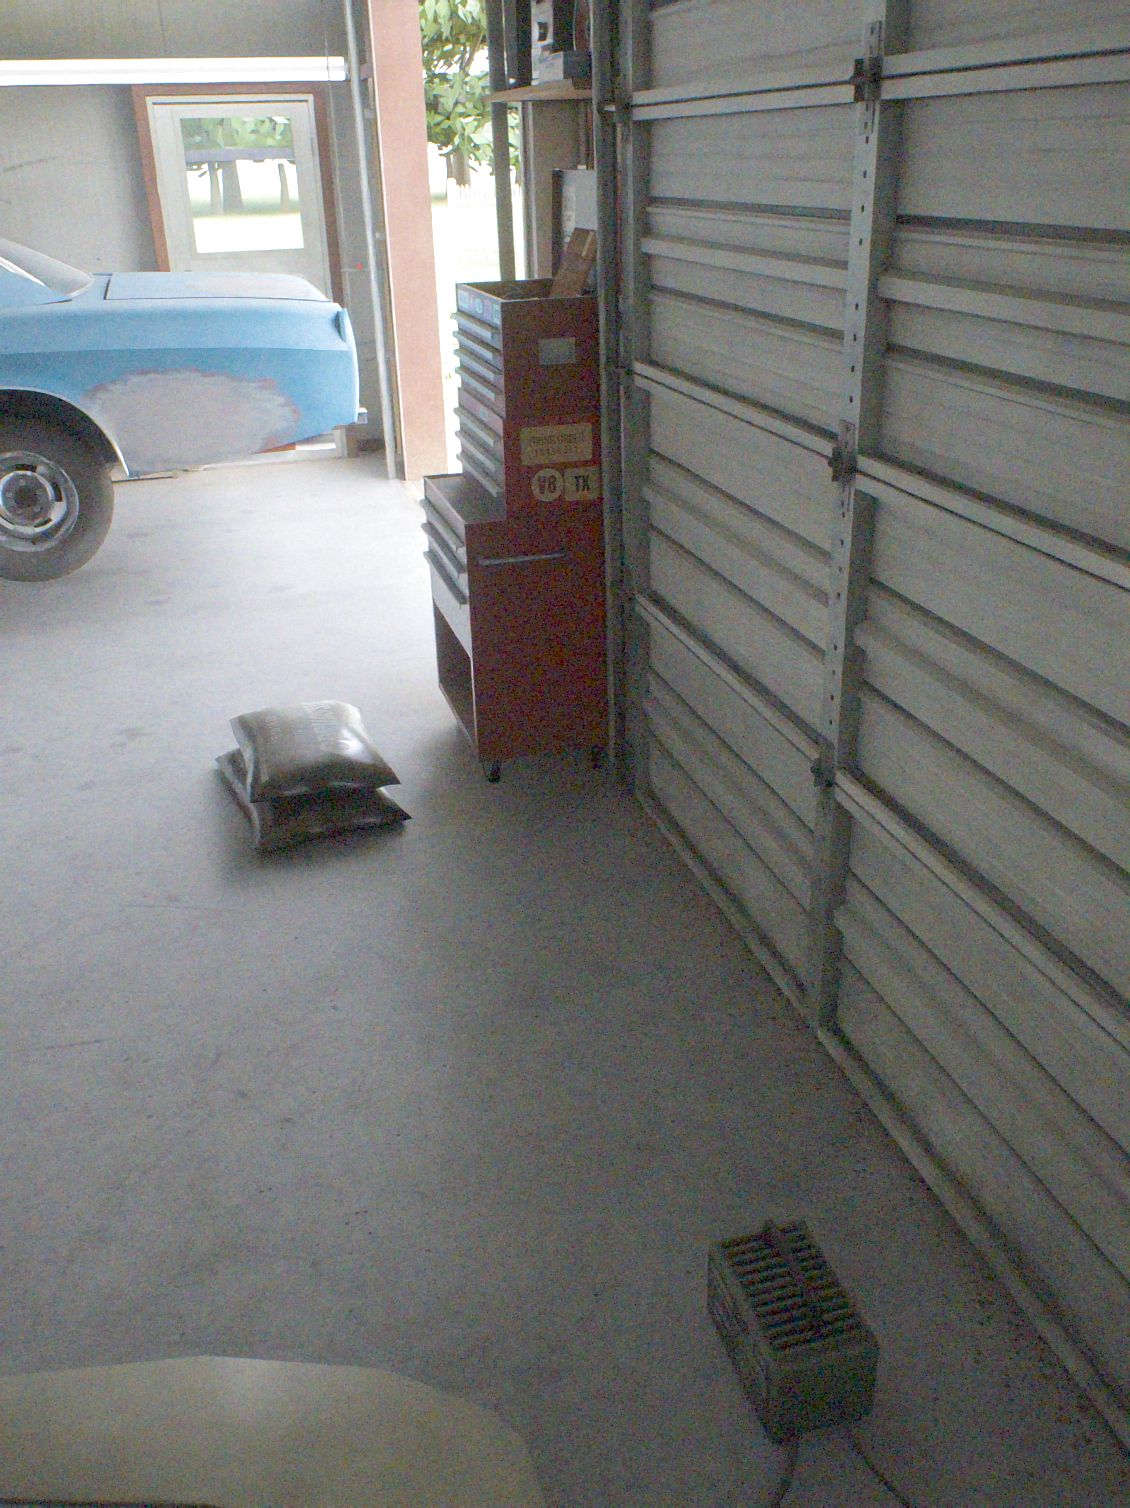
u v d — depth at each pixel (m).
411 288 7.227
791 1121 2.560
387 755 4.166
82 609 5.609
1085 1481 1.860
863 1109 2.586
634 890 3.370
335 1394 1.177
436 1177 2.446
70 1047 2.835
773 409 2.658
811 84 2.225
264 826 3.610
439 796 3.892
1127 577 1.628
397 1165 2.478
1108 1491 1.846
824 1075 2.684
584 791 3.896
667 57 2.924
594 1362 2.065
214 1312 2.174
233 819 3.792
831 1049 2.712
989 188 1.856
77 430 5.205
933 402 2.073
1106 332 1.626
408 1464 1.117
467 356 3.752
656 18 2.945
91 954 3.166
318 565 6.117
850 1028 2.709
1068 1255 2.042
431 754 4.164
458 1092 2.666
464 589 3.665
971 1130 2.284
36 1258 2.291
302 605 5.579
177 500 7.356
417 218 7.090
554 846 3.594
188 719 4.477
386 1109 2.624
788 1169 2.441
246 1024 2.894
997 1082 2.146
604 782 3.948
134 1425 1.095
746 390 2.766
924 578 2.175
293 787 3.583
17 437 5.007
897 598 2.286
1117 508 1.691
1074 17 1.638
